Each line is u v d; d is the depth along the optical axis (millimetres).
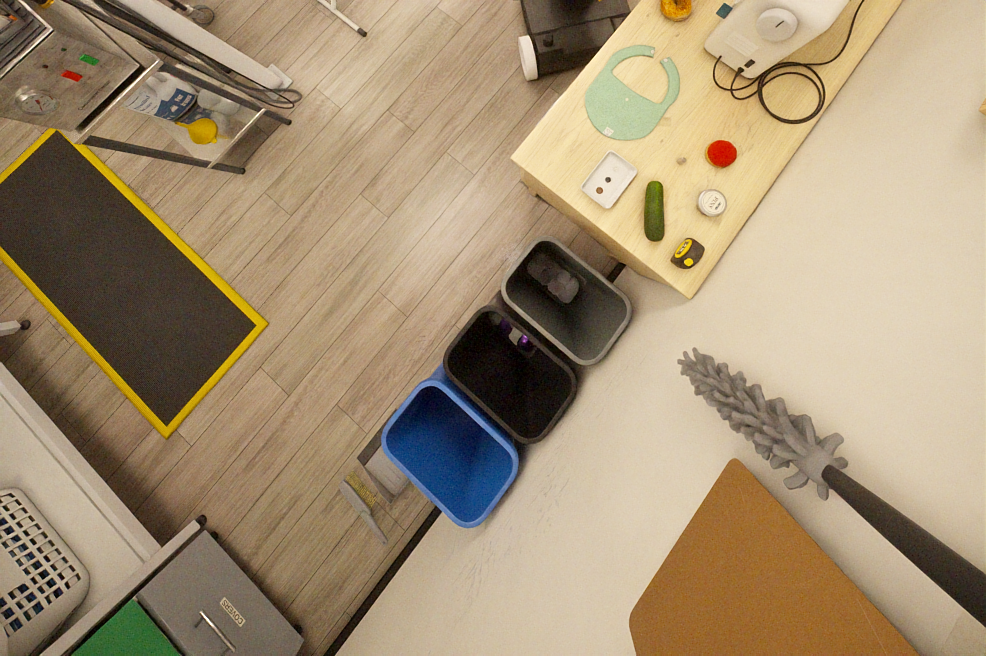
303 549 1456
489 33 1830
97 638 1061
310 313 1615
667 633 387
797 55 979
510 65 1797
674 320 887
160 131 1785
